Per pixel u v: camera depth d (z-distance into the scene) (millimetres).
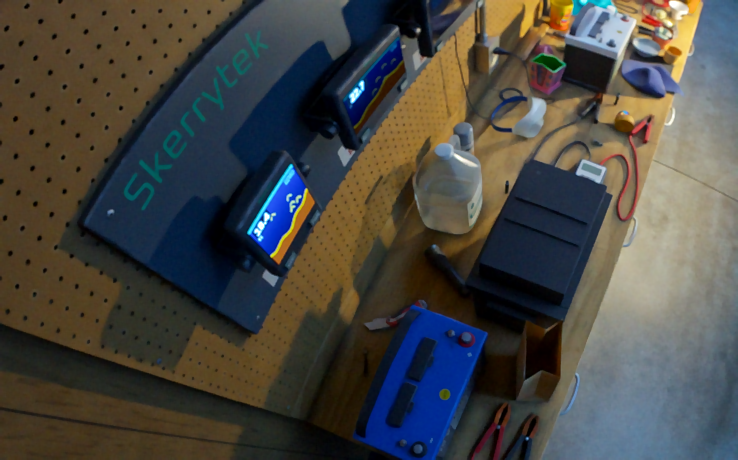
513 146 1174
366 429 899
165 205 384
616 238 1149
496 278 904
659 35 1153
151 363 496
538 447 1102
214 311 588
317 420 1106
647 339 2045
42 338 319
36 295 276
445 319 917
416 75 744
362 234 949
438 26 565
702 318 2056
